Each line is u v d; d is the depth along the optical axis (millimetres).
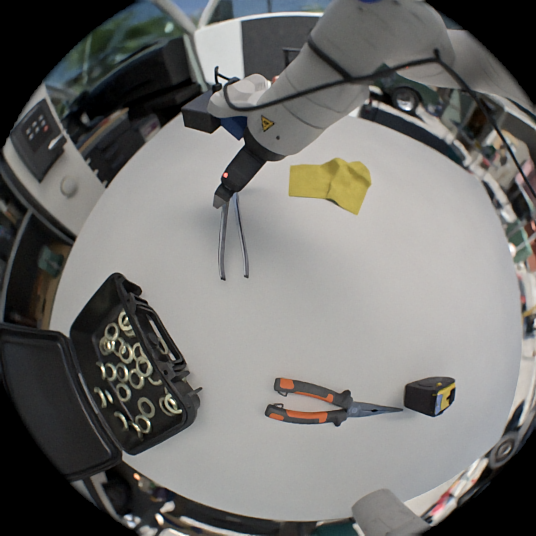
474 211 412
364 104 2754
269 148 163
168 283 297
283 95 106
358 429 206
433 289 299
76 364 158
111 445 102
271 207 361
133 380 221
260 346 263
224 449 190
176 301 285
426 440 172
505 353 212
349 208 365
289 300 291
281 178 396
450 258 328
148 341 213
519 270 1251
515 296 281
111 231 344
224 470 170
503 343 227
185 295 290
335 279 306
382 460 170
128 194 393
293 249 326
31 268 377
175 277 302
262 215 353
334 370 249
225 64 675
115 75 438
